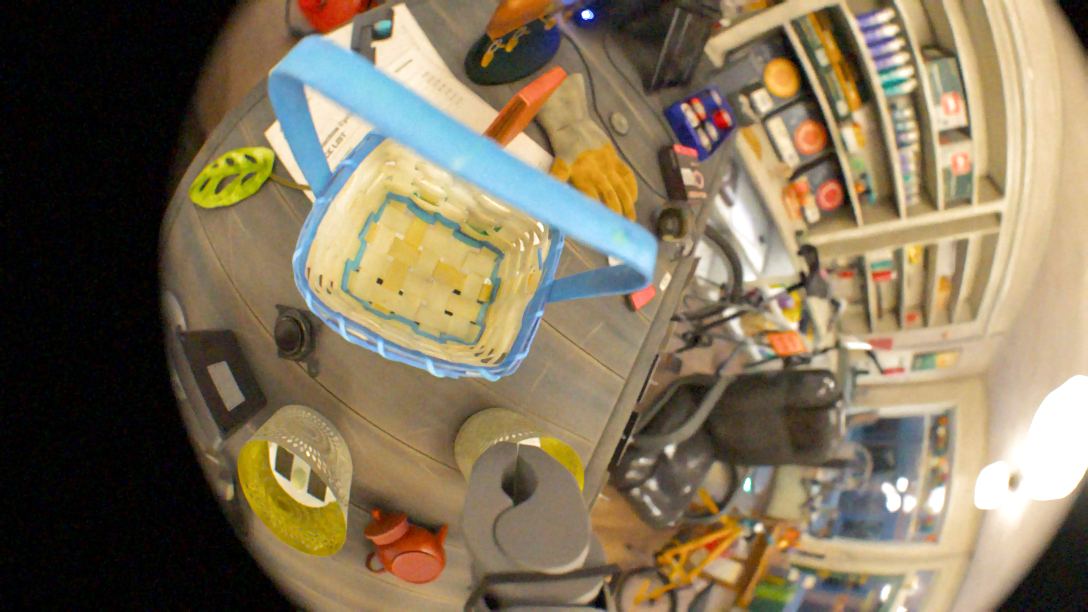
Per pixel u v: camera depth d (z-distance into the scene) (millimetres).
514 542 81
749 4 483
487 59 261
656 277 494
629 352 427
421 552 130
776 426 977
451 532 190
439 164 77
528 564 71
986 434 1540
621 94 496
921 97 833
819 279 967
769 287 1810
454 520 198
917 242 1305
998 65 409
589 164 380
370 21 151
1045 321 762
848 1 783
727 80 761
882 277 1650
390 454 177
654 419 963
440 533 172
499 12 197
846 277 2033
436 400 228
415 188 208
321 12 347
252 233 96
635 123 513
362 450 156
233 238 74
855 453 2650
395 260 219
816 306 1684
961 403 2099
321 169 96
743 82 749
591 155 386
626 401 407
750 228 1688
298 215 141
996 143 717
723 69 748
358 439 156
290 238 134
